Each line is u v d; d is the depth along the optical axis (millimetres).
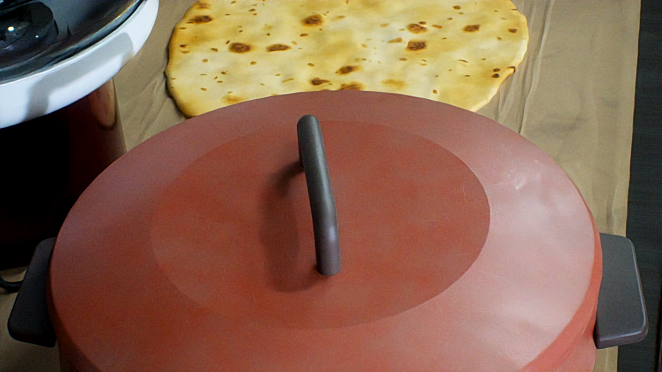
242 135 930
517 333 772
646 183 1116
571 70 1261
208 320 781
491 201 855
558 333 776
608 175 1126
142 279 817
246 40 1333
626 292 860
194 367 761
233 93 1255
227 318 780
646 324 836
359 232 832
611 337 830
